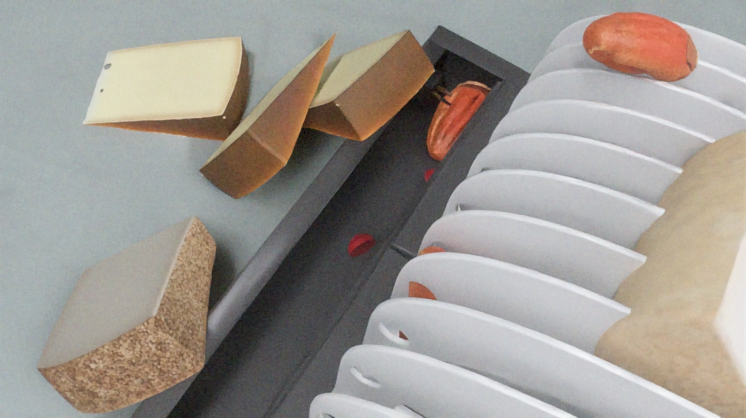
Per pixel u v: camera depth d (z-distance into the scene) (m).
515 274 0.375
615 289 0.393
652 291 0.339
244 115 0.691
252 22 0.748
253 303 0.597
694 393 0.362
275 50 0.733
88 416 0.538
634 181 0.419
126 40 0.719
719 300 0.301
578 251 0.386
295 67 0.689
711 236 0.325
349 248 0.616
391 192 0.663
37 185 0.628
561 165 0.443
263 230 0.636
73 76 0.690
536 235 0.396
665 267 0.340
